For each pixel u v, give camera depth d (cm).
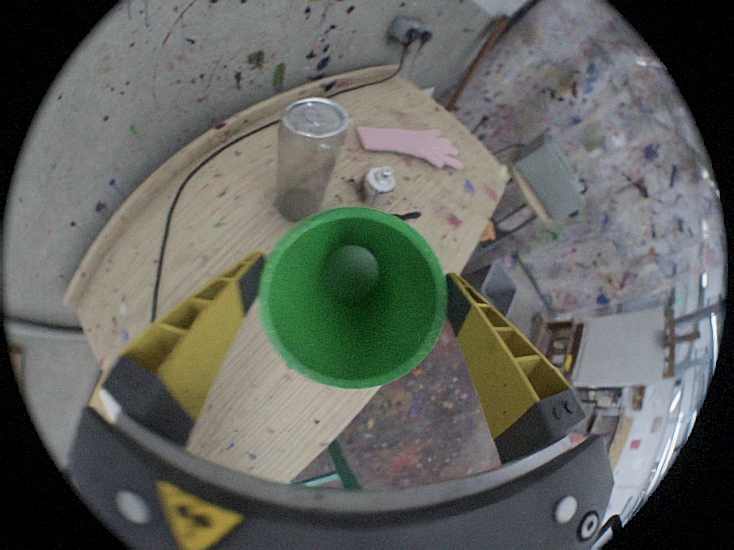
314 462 93.8
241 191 30.1
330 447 51.2
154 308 21.8
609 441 138.8
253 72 25.1
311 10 18.3
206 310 5.6
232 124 28.7
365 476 98.9
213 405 22.2
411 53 49.7
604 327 100.3
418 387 122.8
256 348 26.3
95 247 16.5
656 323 49.8
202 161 28.7
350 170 36.7
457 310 9.1
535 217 80.9
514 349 6.6
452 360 133.9
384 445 107.9
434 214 40.2
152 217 24.2
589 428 207.3
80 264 14.4
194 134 26.6
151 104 14.3
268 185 31.6
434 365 129.2
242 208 29.6
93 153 9.8
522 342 6.3
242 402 23.8
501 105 93.4
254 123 33.2
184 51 11.5
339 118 17.8
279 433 24.2
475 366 7.2
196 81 17.9
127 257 21.5
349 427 105.5
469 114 109.1
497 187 50.3
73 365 15.6
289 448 23.9
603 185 212.4
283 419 24.9
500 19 38.3
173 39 8.2
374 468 102.0
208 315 5.6
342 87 42.3
